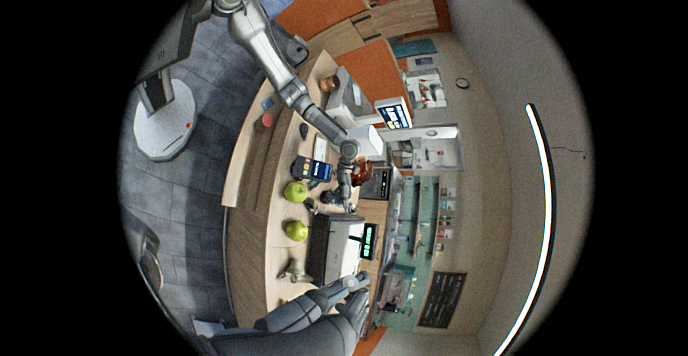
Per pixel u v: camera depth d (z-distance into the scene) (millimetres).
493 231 1607
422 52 3166
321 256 646
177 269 364
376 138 812
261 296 477
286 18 1024
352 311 97
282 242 553
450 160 5754
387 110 712
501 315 670
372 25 1146
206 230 739
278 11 1043
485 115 2090
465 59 2498
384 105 681
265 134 692
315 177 580
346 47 1501
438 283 1793
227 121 940
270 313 64
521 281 677
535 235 741
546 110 537
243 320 548
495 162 1856
